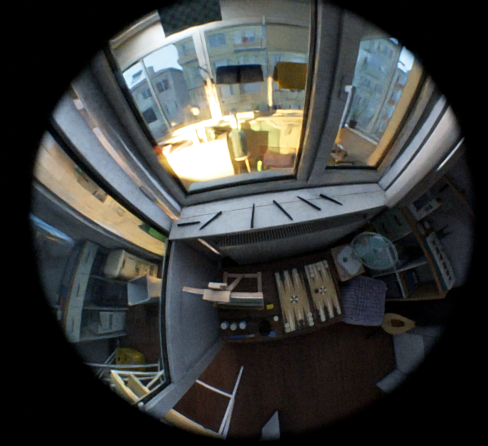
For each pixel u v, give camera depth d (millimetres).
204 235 474
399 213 598
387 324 459
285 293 657
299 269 729
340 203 490
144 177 341
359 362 422
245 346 740
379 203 472
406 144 288
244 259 905
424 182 216
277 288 665
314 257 772
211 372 562
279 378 511
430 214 415
